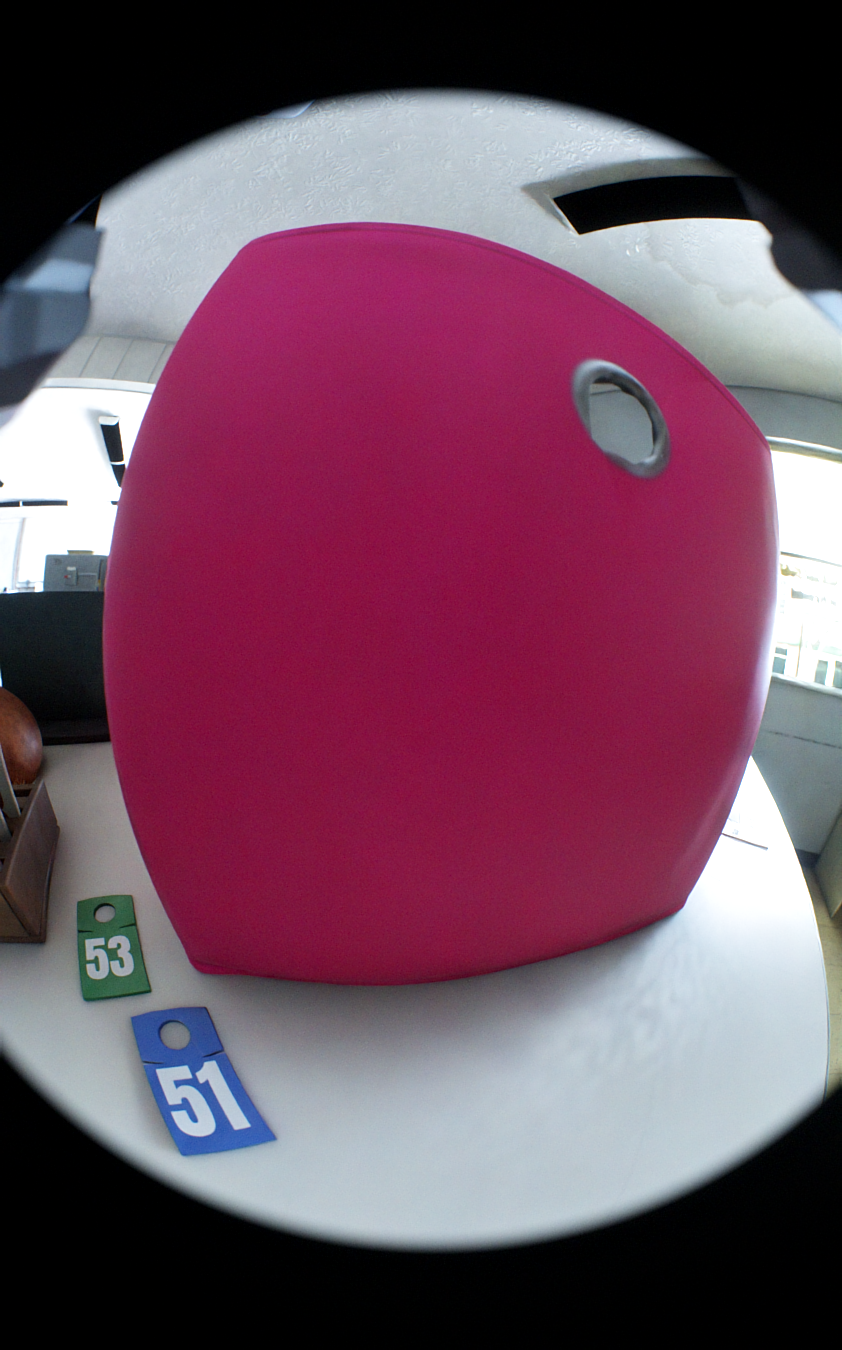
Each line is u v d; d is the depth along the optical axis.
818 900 0.602
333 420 0.053
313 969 0.081
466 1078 0.054
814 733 1.003
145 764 0.058
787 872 0.126
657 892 0.110
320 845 0.071
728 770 0.102
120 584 0.050
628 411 1.638
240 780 0.064
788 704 1.144
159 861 0.063
